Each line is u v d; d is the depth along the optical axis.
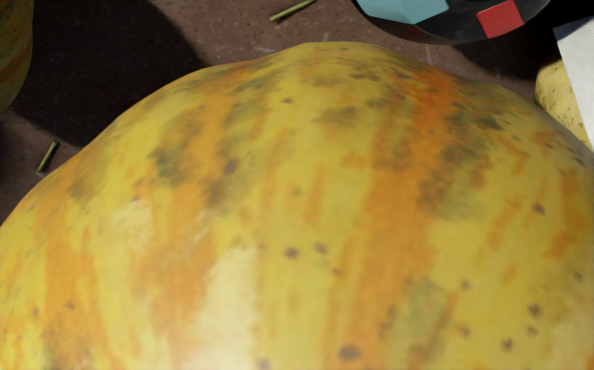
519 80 0.460
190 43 0.415
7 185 0.478
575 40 0.374
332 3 0.405
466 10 0.337
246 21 0.408
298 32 0.417
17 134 0.448
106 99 0.437
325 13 0.410
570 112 0.388
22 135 0.449
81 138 0.456
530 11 0.341
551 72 0.405
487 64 0.448
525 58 0.447
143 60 0.419
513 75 0.456
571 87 0.391
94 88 0.430
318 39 0.422
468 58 0.443
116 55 0.415
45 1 0.384
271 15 0.407
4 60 0.321
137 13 0.396
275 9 0.404
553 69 0.405
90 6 0.390
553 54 0.412
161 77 0.429
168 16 0.400
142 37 0.408
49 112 0.439
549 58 0.413
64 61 0.414
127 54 0.415
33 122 0.443
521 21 0.344
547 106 0.403
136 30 0.404
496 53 0.442
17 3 0.323
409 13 0.335
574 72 0.366
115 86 0.430
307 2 0.402
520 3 0.337
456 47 0.436
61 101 0.434
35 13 0.389
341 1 0.405
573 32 0.377
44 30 0.397
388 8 0.338
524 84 0.463
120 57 0.416
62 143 0.458
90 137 0.457
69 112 0.440
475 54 0.441
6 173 0.471
